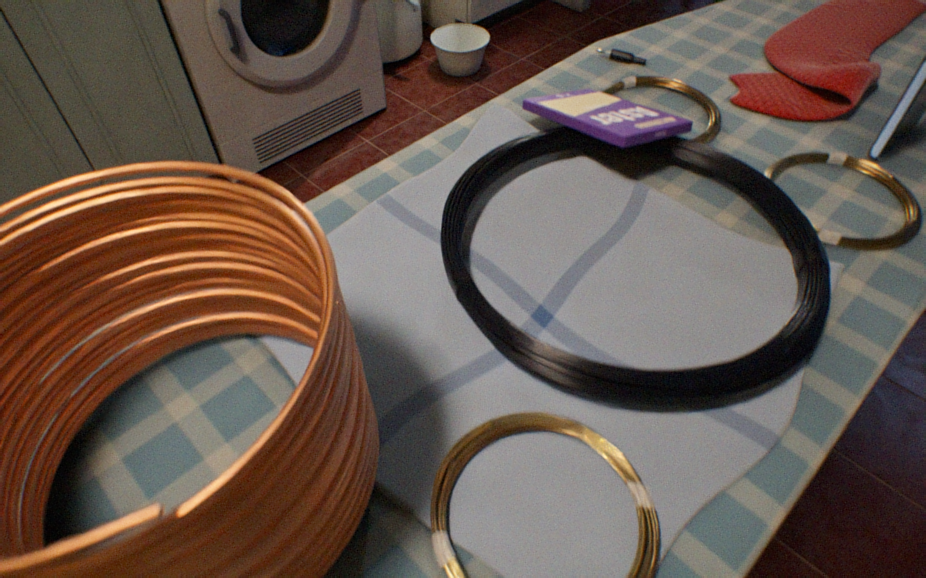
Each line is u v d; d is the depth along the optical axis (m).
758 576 1.091
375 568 0.284
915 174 0.476
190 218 0.292
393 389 0.348
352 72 1.909
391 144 1.976
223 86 1.627
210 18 1.478
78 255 0.286
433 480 0.312
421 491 0.308
